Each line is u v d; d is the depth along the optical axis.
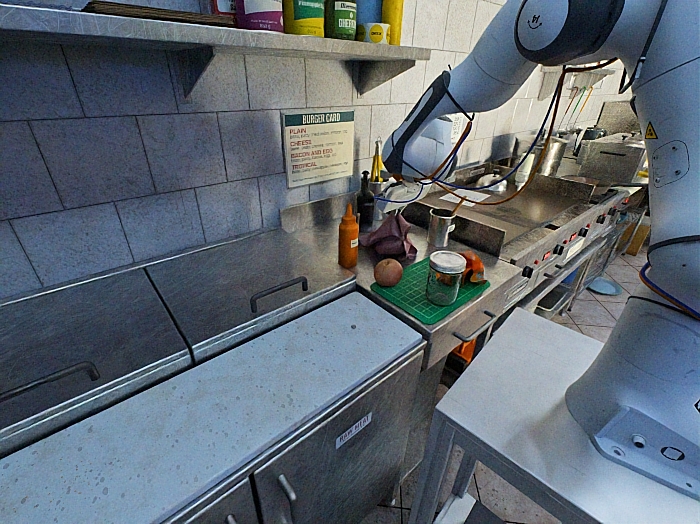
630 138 2.000
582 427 0.520
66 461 0.498
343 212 1.380
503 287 0.976
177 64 0.824
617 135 2.178
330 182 1.293
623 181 1.887
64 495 0.458
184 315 0.736
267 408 0.584
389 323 0.792
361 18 0.982
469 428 0.516
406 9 1.210
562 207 1.548
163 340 0.666
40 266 0.807
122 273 0.886
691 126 0.347
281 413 0.576
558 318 2.242
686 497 0.435
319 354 0.700
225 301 0.784
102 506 0.447
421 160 0.760
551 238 1.239
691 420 0.431
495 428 0.517
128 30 0.539
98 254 0.877
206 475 0.484
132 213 0.892
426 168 0.772
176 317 0.729
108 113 0.779
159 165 0.889
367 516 1.209
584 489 0.442
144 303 0.771
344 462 0.732
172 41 0.583
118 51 0.748
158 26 0.561
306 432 0.582
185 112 0.880
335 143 1.230
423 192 1.027
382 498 1.154
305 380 0.639
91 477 0.479
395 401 0.784
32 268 0.799
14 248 0.763
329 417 0.623
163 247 0.979
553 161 1.840
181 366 0.652
